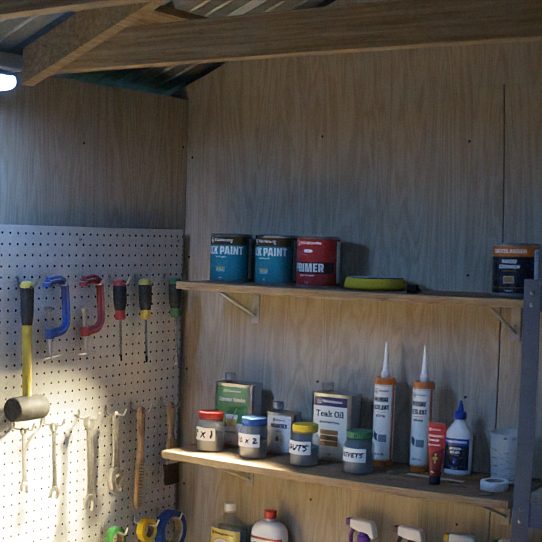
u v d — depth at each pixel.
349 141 2.930
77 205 2.874
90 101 2.921
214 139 3.185
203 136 3.208
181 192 3.214
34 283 2.713
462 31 2.105
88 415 2.850
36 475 2.697
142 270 3.032
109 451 2.910
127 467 2.965
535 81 2.637
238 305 2.990
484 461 2.634
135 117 3.062
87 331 2.788
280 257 2.884
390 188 2.849
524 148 2.642
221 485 3.081
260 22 2.380
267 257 2.891
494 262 2.549
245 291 2.823
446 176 2.760
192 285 2.920
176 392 3.137
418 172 2.806
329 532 2.868
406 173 2.826
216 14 2.919
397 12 2.191
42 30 2.749
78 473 2.815
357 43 2.239
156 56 2.539
